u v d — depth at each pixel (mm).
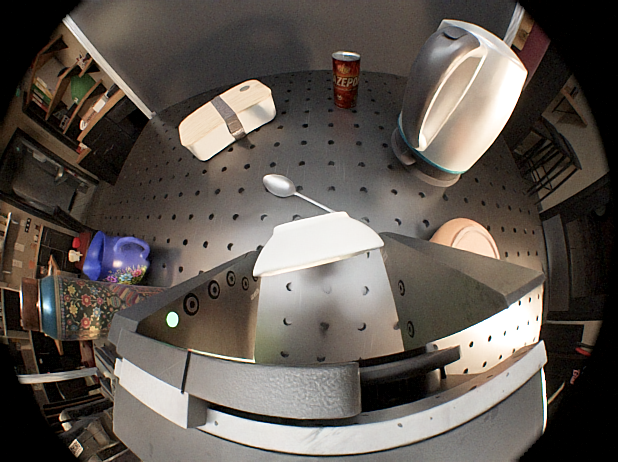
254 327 95
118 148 771
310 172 290
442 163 201
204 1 150
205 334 55
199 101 444
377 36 253
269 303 242
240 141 339
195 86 428
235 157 328
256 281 110
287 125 332
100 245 213
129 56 219
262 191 294
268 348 223
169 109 485
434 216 237
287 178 283
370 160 281
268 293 246
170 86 400
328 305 229
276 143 324
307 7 203
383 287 224
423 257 53
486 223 214
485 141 130
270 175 286
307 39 298
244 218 285
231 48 314
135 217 342
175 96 449
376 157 281
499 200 218
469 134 134
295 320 230
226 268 82
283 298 241
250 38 291
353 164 283
